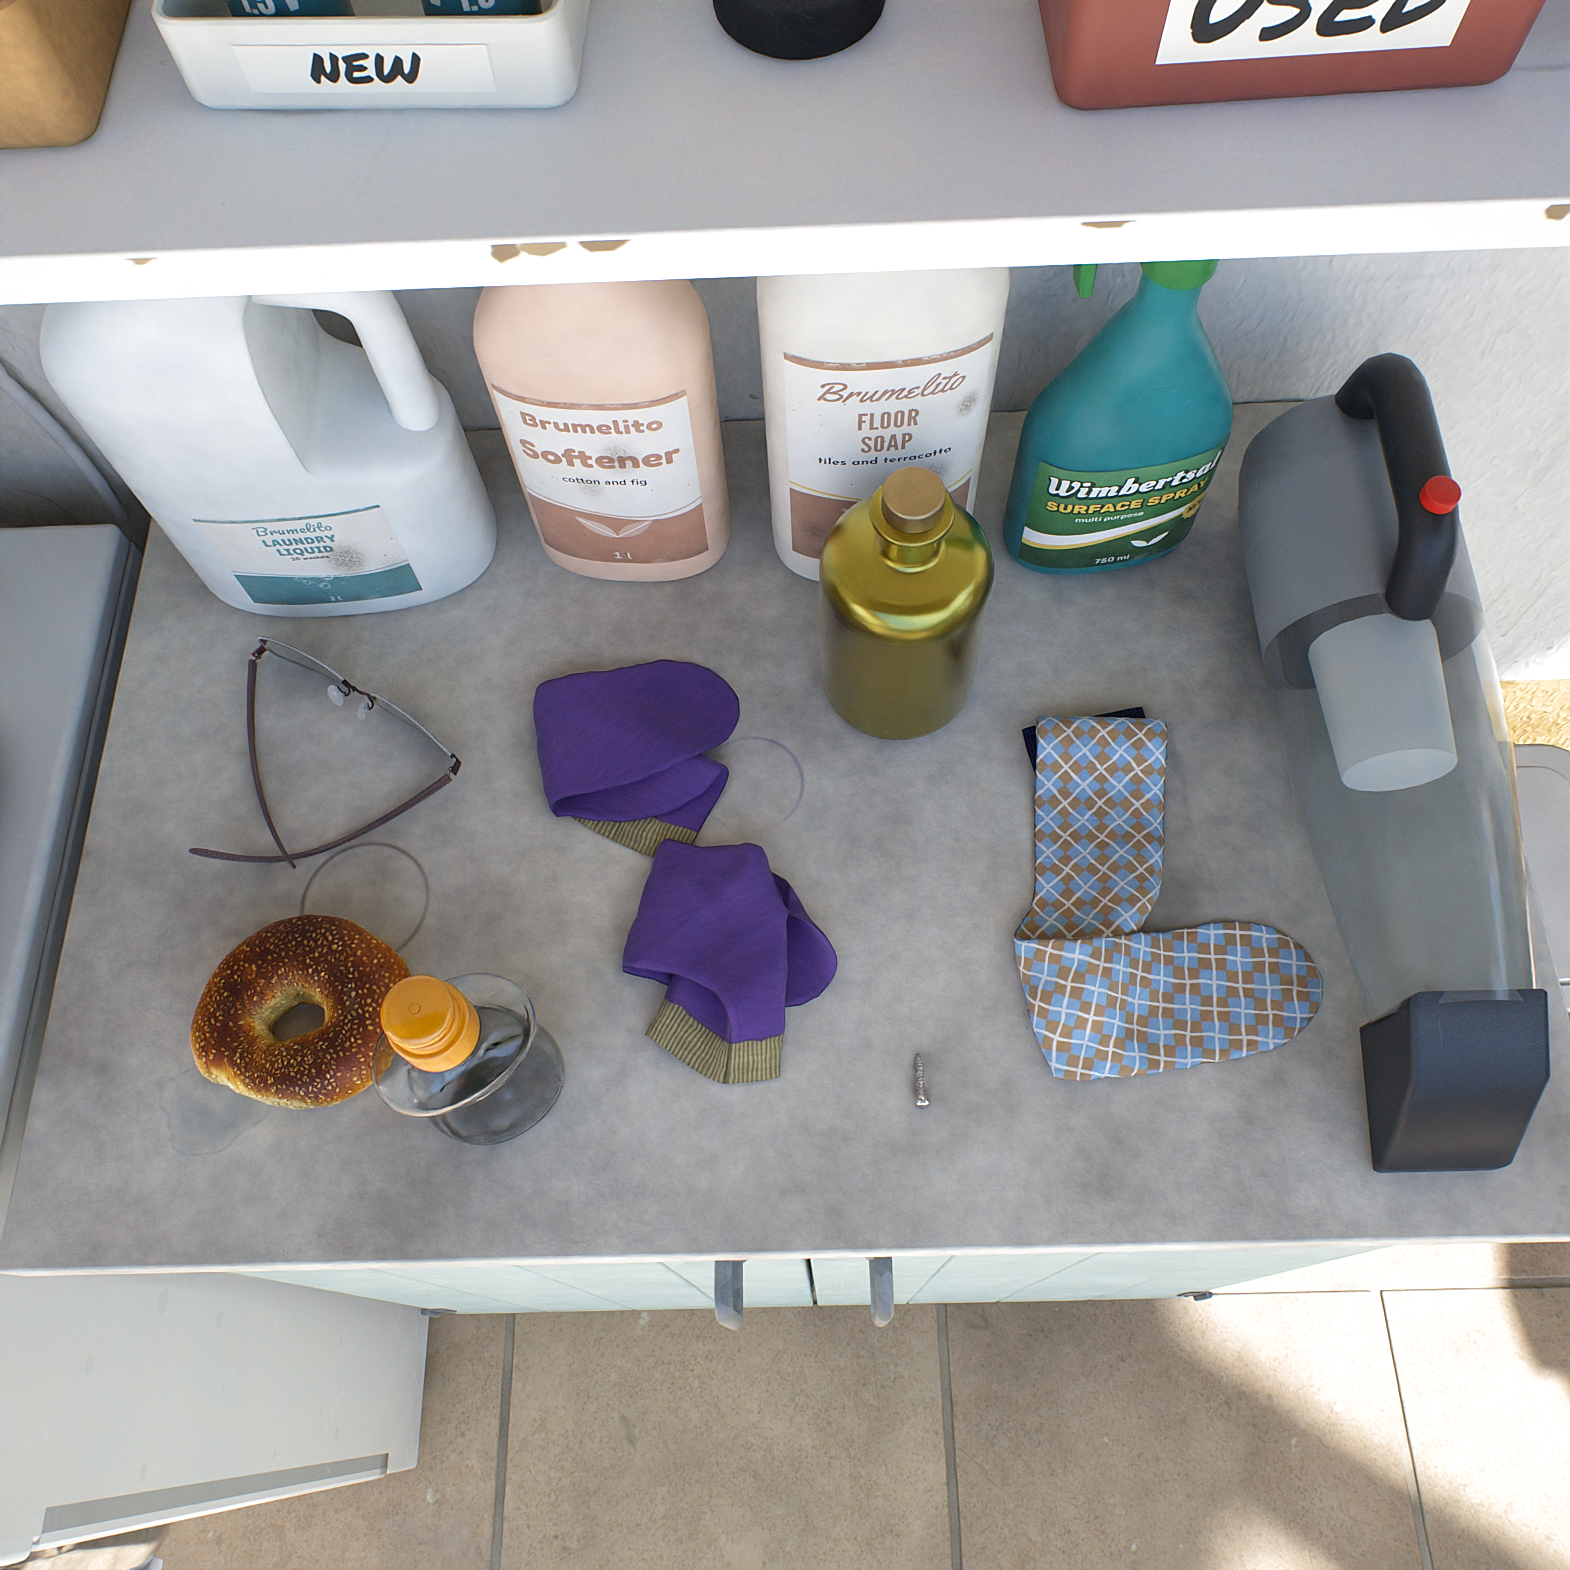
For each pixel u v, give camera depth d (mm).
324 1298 1112
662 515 709
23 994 703
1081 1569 1310
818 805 714
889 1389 1380
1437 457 614
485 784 724
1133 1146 638
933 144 385
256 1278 980
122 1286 793
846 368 600
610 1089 656
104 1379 771
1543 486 901
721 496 730
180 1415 859
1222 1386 1372
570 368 610
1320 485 670
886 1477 1347
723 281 719
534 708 729
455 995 529
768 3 385
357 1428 1180
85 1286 754
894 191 378
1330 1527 1318
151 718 747
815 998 671
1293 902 684
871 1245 623
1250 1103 644
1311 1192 627
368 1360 1214
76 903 703
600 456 664
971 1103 648
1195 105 388
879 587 621
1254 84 381
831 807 713
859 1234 625
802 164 383
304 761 733
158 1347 834
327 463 656
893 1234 625
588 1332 1410
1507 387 809
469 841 711
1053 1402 1370
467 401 802
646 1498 1346
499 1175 641
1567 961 1114
